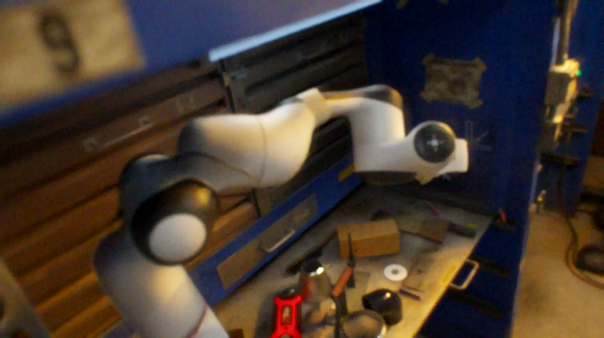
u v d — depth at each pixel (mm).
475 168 1467
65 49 223
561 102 1167
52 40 218
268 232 1224
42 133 730
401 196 1703
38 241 762
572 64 1173
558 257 2476
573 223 2719
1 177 695
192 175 536
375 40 1438
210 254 1084
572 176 2644
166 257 503
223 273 1119
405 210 1583
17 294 433
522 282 2350
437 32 1331
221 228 1107
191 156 540
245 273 1187
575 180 2643
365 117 717
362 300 1149
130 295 562
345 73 1394
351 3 408
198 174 541
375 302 1095
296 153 602
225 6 297
